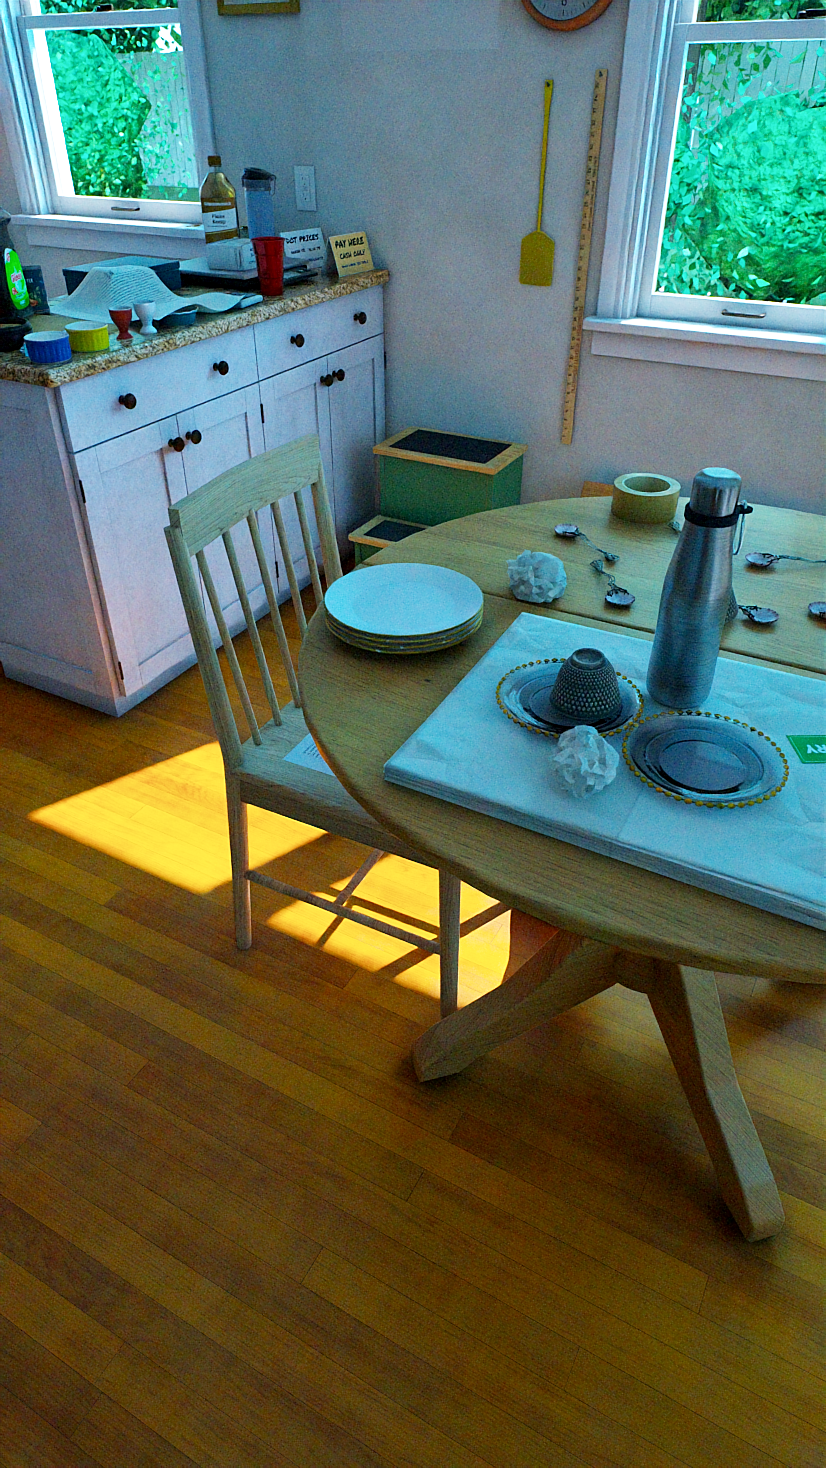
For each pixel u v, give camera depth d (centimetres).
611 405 265.1
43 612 227.4
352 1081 153.4
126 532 216.0
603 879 84.6
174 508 127.8
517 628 118.9
